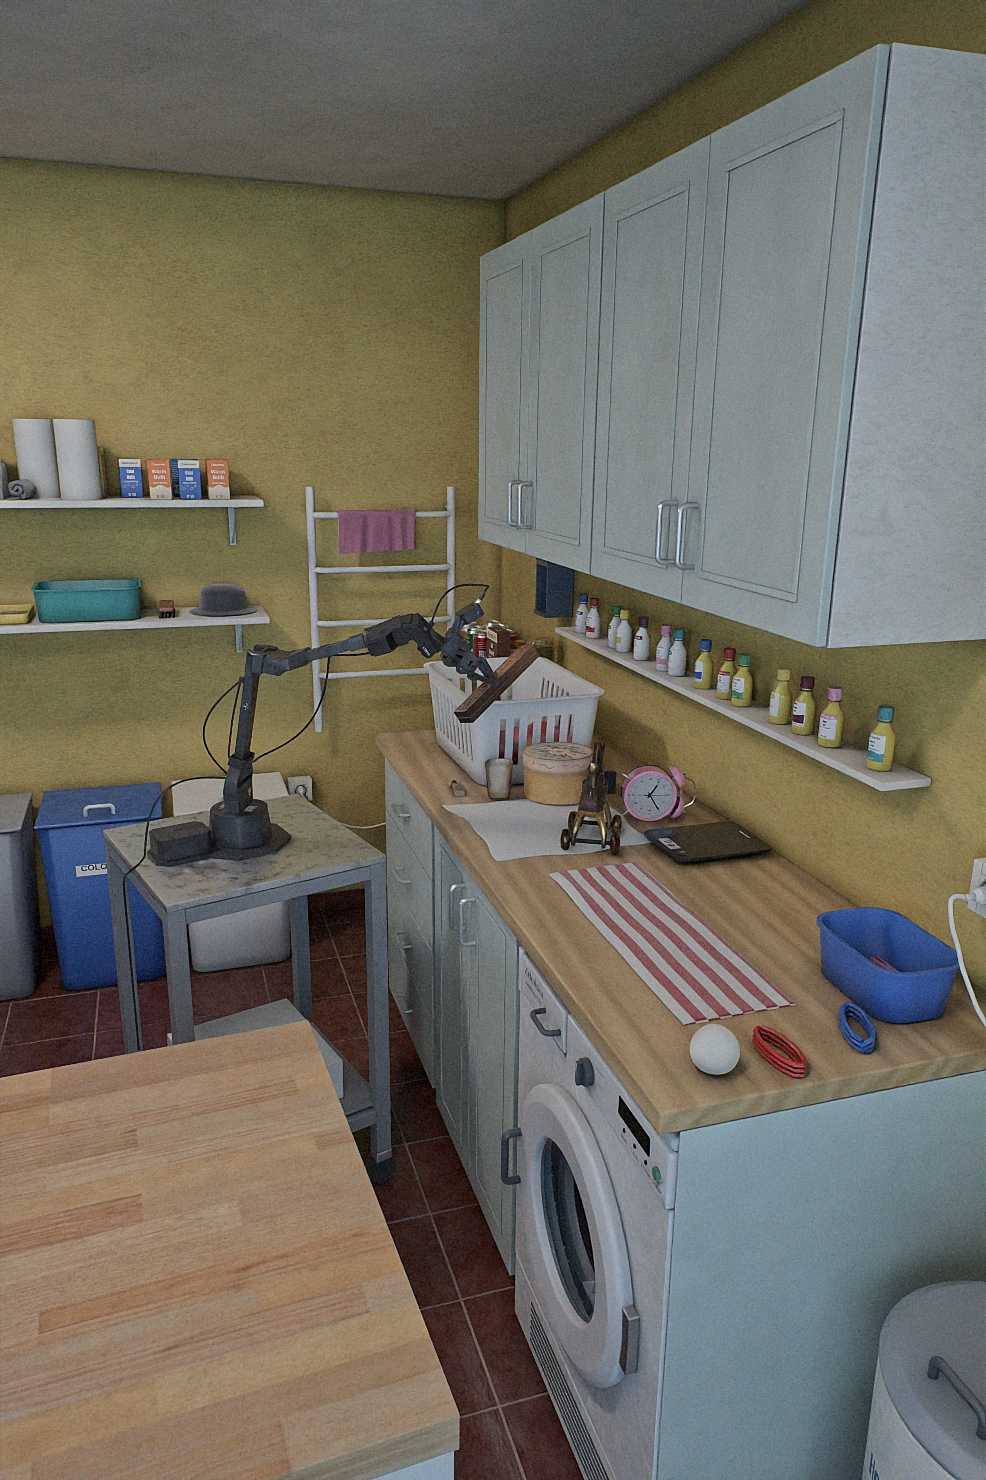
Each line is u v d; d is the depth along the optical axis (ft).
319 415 11.206
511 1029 6.467
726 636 7.458
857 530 4.576
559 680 9.133
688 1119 4.350
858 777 5.638
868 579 4.661
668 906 6.166
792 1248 4.743
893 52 4.049
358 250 10.887
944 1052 4.754
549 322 7.437
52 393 10.384
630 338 6.227
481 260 8.791
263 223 10.550
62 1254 3.411
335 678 11.716
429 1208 7.910
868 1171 4.760
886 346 4.378
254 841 7.450
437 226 11.060
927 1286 4.650
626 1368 4.916
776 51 6.403
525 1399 6.369
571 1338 5.540
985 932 5.267
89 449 9.933
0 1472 2.709
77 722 11.297
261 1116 4.099
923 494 4.629
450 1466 2.967
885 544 4.639
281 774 12.149
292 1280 3.313
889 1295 5.030
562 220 7.079
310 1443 2.787
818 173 4.428
